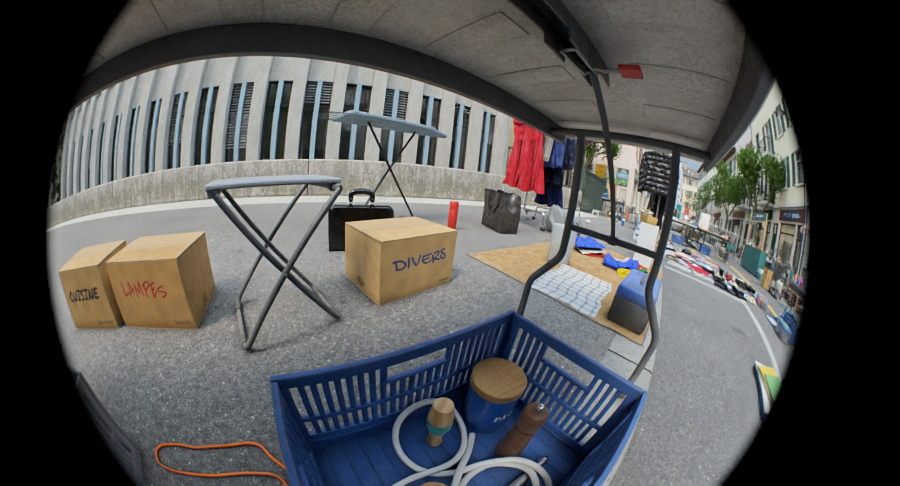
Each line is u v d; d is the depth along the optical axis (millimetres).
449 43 287
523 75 356
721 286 1386
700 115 176
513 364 439
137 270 333
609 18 124
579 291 1114
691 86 133
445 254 1057
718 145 171
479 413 382
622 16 108
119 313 284
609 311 837
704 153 246
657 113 276
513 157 2609
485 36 251
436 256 1019
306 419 283
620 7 96
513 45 261
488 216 2415
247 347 492
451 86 384
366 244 882
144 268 352
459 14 208
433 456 337
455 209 2059
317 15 197
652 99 242
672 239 4785
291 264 552
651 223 1582
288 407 253
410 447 355
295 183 548
